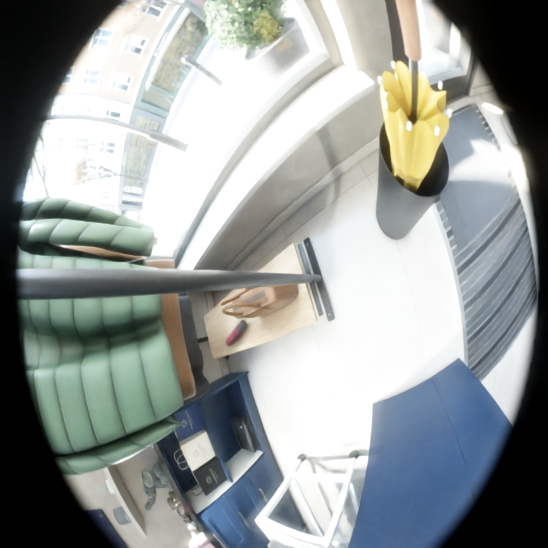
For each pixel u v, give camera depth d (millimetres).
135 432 148
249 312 641
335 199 783
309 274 696
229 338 968
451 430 149
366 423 646
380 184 382
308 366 887
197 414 818
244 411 1083
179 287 211
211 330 1199
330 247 810
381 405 575
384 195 382
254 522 553
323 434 804
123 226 254
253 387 1172
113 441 95
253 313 647
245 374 1149
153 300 267
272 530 331
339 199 769
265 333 848
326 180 761
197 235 806
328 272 819
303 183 746
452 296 396
